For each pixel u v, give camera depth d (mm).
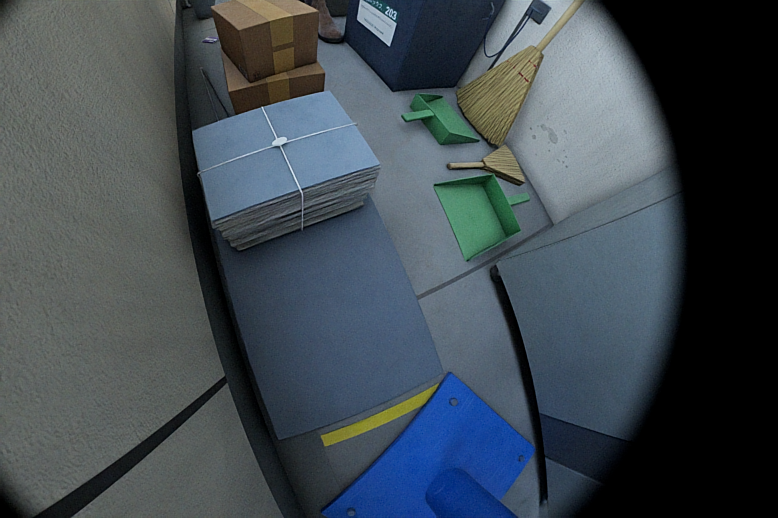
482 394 401
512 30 384
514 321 447
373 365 382
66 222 129
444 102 660
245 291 426
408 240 514
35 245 98
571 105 339
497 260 495
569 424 234
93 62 176
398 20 474
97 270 153
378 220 463
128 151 245
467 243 508
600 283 195
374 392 367
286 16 304
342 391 370
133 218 229
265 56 365
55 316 100
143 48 336
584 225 250
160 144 360
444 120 630
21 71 81
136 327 179
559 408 264
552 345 295
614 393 152
